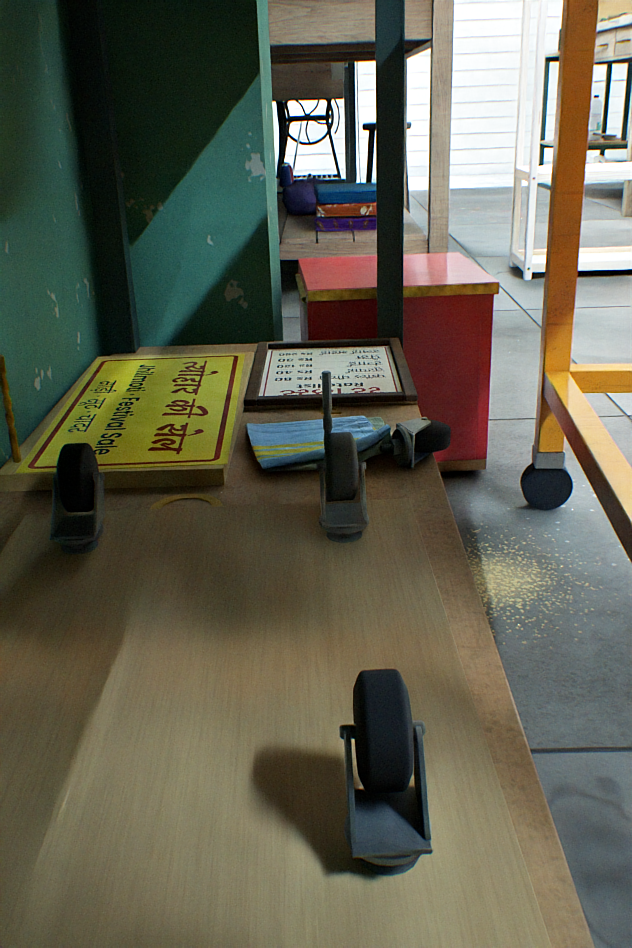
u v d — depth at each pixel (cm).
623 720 86.1
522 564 115.2
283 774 42.5
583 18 105.2
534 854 40.2
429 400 136.6
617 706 88.0
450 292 130.0
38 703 48.2
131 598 58.2
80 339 113.3
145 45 117.7
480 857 37.5
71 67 113.2
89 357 117.3
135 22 116.7
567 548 118.8
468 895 35.8
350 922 34.8
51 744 45.1
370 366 112.7
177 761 43.6
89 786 42.2
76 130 114.5
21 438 90.5
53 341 102.1
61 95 108.4
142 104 120.3
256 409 99.8
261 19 124.7
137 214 125.7
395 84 111.5
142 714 47.0
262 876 37.0
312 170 679.7
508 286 282.2
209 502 76.5
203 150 122.5
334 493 64.5
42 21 101.9
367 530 66.2
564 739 83.8
